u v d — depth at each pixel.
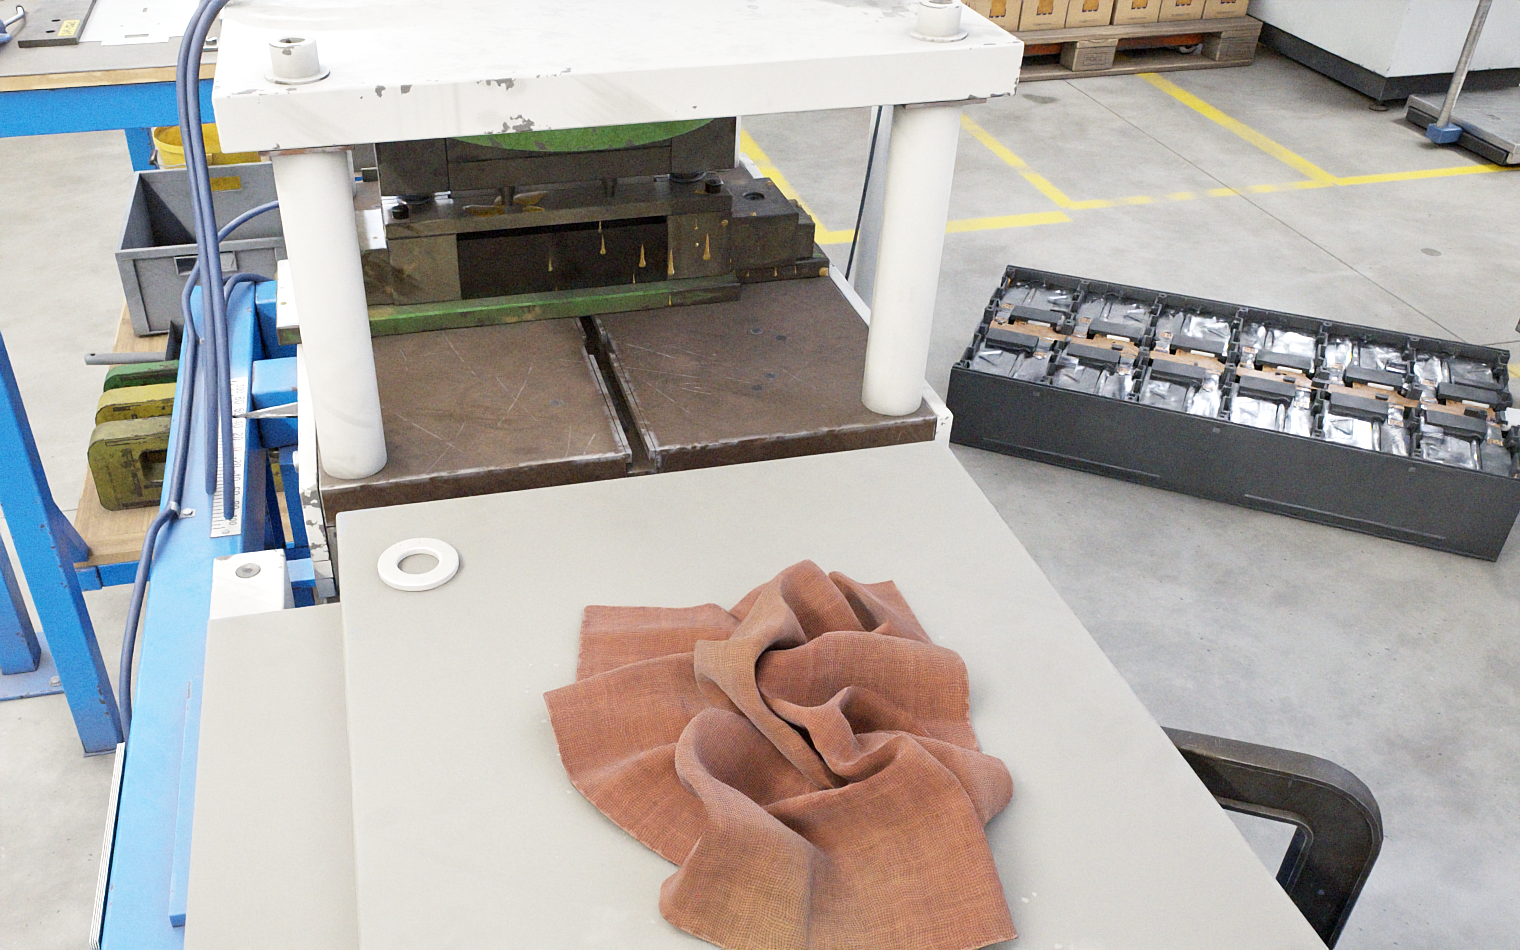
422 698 0.655
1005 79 0.796
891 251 0.864
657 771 0.601
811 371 0.981
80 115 1.406
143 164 2.903
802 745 0.596
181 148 2.676
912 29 0.800
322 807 0.685
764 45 0.780
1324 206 3.542
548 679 0.666
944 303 3.071
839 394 0.954
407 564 0.743
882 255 0.873
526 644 0.688
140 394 2.023
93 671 1.812
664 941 0.539
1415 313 3.031
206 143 2.869
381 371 0.981
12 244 3.334
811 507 0.789
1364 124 4.068
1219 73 4.482
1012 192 3.621
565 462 0.883
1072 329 2.656
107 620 2.138
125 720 0.929
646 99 0.756
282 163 0.744
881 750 0.574
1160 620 2.142
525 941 0.539
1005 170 3.755
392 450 0.892
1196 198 3.587
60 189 3.631
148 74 1.392
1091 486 2.456
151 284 2.392
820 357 0.999
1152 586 2.214
